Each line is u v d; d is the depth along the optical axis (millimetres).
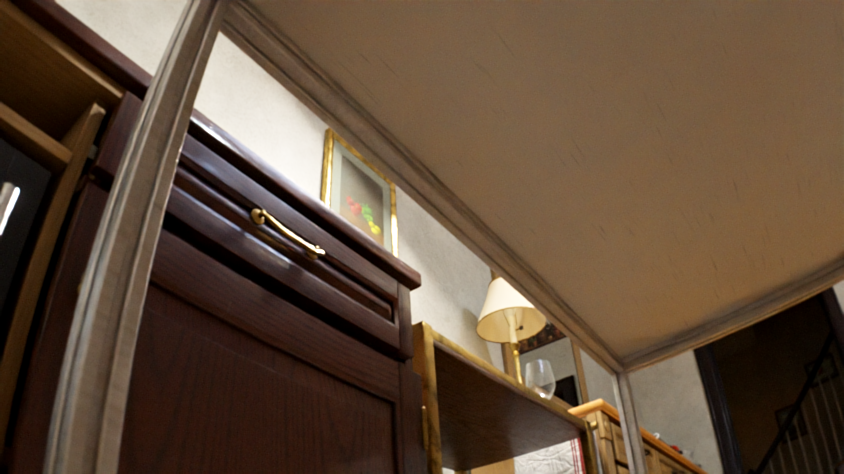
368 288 939
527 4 679
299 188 884
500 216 979
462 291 2424
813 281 1201
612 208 978
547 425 1472
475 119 818
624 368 1406
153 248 409
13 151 538
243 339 681
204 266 668
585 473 1491
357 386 813
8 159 529
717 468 3440
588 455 1512
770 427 5346
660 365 4092
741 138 860
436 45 722
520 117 818
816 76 758
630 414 1335
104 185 627
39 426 419
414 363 1051
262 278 762
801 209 1009
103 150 603
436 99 788
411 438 849
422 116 809
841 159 902
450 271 2411
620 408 1359
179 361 582
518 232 1014
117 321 366
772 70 753
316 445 691
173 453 525
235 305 684
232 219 748
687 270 1141
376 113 801
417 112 804
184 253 650
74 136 653
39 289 513
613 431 1719
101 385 335
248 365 661
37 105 670
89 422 309
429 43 719
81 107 683
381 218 2110
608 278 1141
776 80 767
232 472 572
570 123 830
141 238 405
